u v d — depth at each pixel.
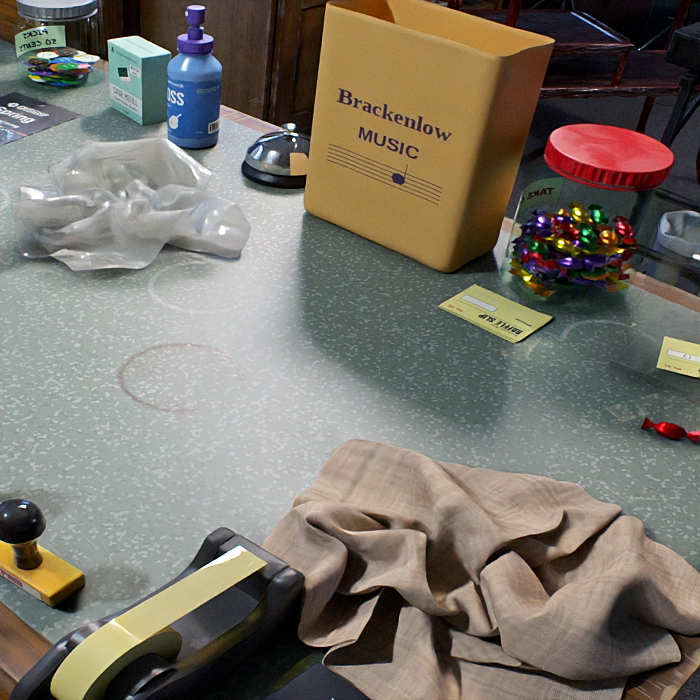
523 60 0.715
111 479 0.612
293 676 0.503
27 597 0.530
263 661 0.510
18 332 0.729
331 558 0.531
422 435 0.672
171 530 0.581
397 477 0.623
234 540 0.515
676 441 0.688
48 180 0.930
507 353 0.759
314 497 0.605
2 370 0.691
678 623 0.537
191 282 0.804
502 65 0.696
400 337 0.765
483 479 0.630
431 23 0.796
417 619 0.520
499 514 0.601
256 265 0.834
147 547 0.569
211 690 0.492
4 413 0.654
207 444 0.647
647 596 0.531
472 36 0.777
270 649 0.517
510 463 0.656
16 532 0.490
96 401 0.672
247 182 0.958
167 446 0.642
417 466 0.611
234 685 0.495
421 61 0.733
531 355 0.760
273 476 0.627
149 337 0.738
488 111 0.724
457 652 0.516
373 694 0.496
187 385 0.695
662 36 4.005
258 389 0.698
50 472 0.612
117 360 0.712
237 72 2.688
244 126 1.068
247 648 0.498
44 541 0.565
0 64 1.171
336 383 0.711
